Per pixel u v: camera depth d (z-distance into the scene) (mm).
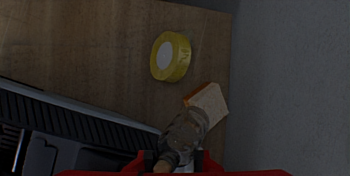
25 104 289
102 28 490
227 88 671
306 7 520
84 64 479
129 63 526
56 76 453
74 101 407
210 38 628
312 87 517
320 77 502
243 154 658
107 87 507
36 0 420
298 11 535
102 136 335
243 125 659
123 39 515
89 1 471
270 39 594
